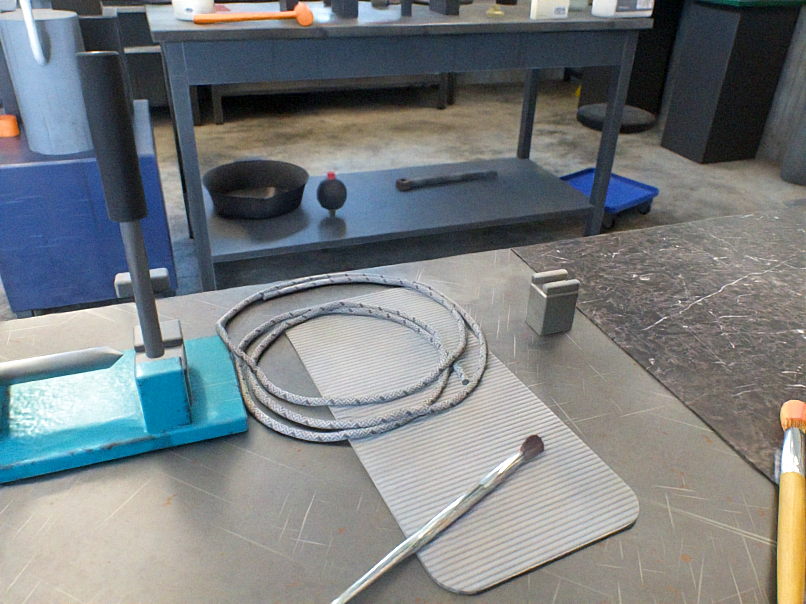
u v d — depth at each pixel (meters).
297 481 0.376
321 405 0.429
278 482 0.375
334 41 1.909
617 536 0.349
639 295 0.570
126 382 0.429
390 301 0.548
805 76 3.549
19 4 3.963
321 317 0.523
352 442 0.401
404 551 0.325
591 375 0.471
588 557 0.337
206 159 3.500
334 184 2.323
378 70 1.996
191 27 1.760
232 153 3.598
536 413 0.430
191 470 0.380
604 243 0.660
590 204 2.578
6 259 1.872
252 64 1.861
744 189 3.358
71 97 1.793
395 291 0.562
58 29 1.707
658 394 0.455
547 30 2.088
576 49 2.196
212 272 2.126
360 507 0.361
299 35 1.833
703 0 3.395
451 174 2.739
